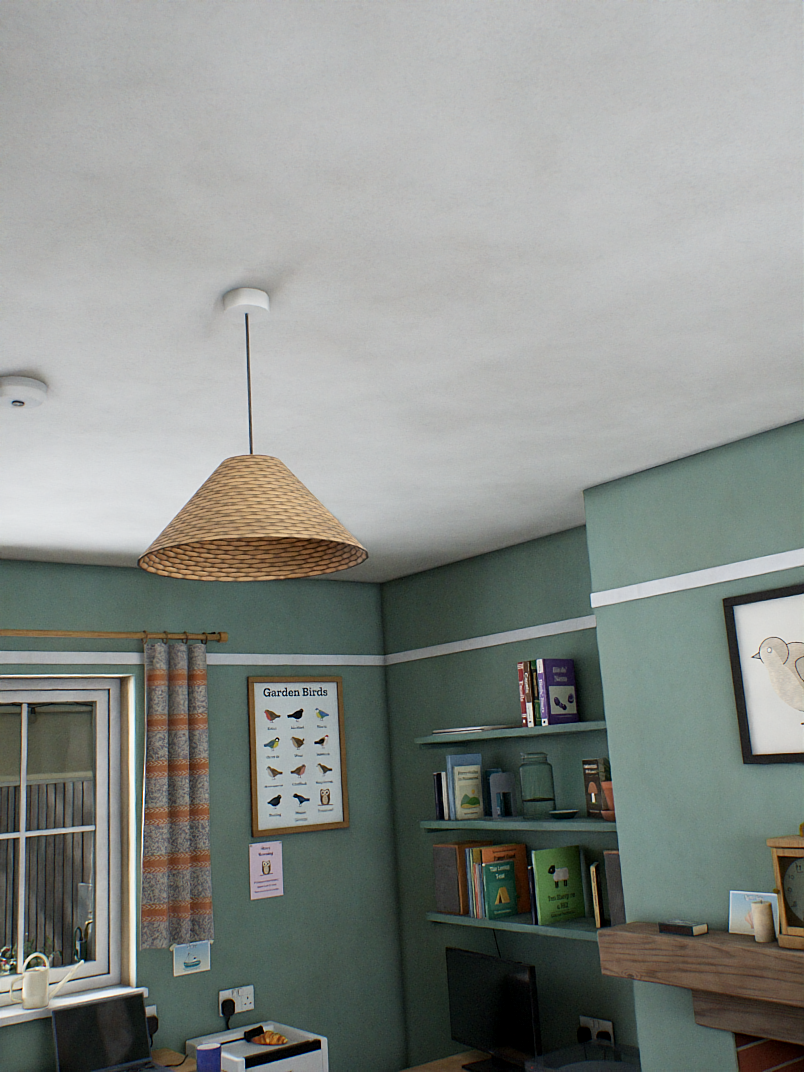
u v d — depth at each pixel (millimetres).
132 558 3952
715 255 1786
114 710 4104
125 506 3189
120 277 1730
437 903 3994
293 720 4417
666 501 3072
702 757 2904
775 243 1758
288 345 2050
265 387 2268
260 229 1604
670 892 2954
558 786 3864
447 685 4410
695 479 2996
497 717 4152
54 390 2210
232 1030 3929
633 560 3152
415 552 4180
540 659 3721
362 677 4683
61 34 1163
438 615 4494
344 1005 4300
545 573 4003
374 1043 4350
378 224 1611
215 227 1590
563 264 1783
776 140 1456
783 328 2125
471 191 1534
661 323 2059
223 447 2669
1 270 1683
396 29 1187
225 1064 3591
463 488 3229
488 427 2643
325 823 4399
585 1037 3626
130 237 1604
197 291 1797
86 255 1651
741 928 2741
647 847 3029
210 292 1804
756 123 1412
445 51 1228
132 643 4057
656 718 3039
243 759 4245
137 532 3537
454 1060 3891
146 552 1636
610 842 3650
